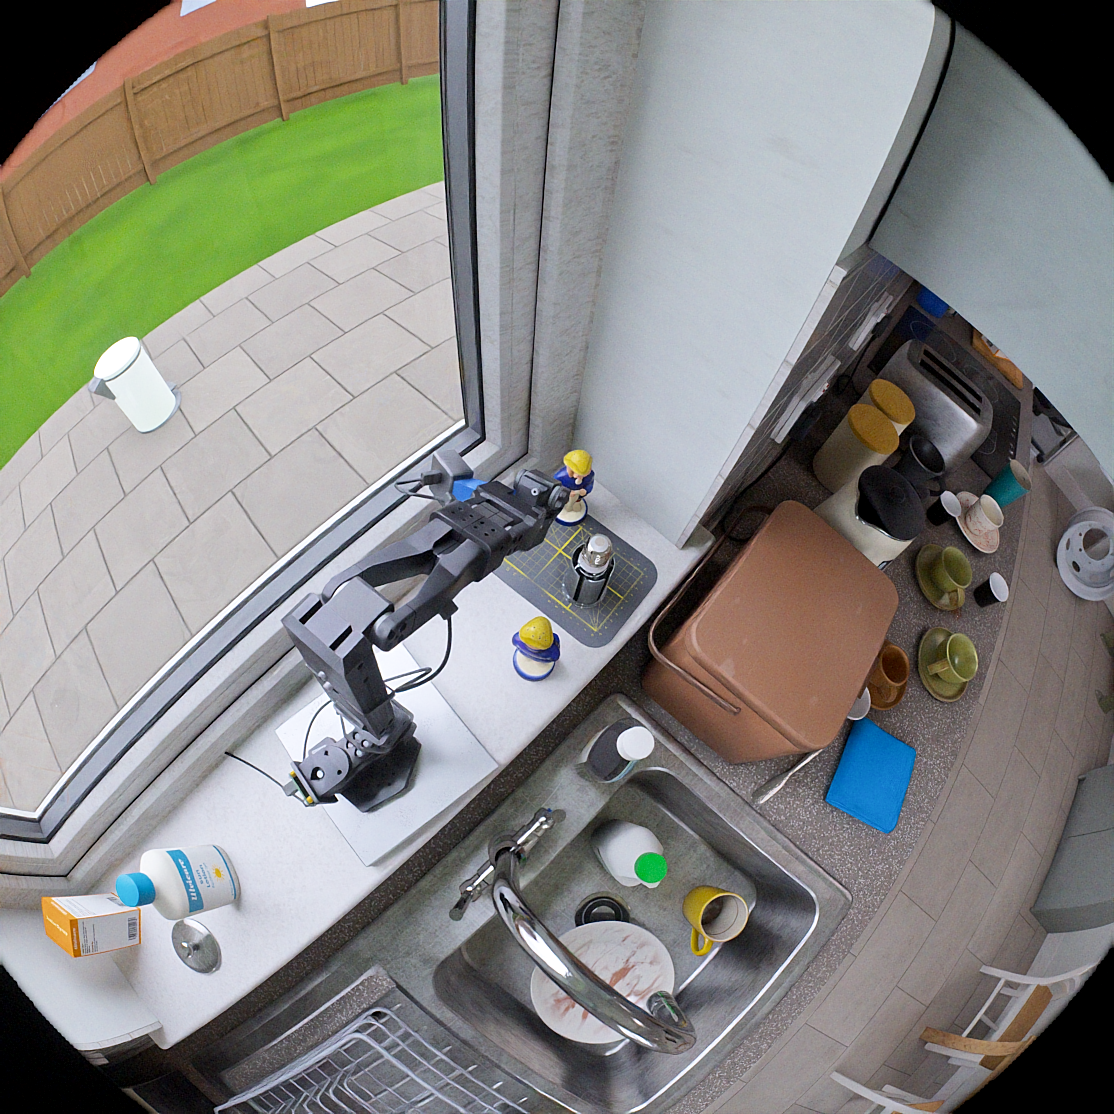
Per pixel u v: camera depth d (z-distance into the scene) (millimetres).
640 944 628
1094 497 2048
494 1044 441
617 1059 532
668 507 551
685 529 555
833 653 477
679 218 295
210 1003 313
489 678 510
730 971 571
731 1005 497
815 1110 856
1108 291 129
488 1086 411
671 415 449
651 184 287
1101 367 168
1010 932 1125
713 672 472
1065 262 149
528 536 397
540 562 567
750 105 196
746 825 588
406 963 483
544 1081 416
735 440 411
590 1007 219
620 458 555
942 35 78
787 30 139
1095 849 975
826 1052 1000
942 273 233
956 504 801
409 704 474
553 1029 542
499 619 538
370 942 490
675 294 349
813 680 463
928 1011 1018
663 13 170
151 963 318
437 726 468
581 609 547
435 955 492
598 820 737
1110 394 171
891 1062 920
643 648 691
